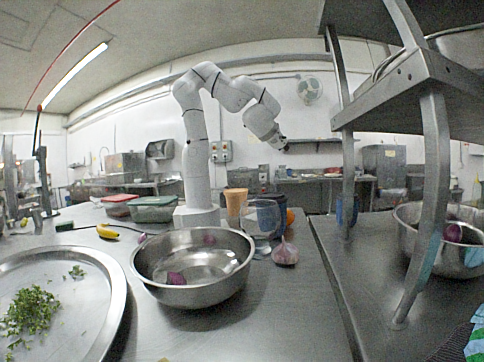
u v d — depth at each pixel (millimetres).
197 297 194
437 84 101
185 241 378
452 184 1834
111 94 3412
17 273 124
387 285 261
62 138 3840
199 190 487
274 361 134
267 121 501
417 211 431
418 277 143
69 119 3910
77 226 528
